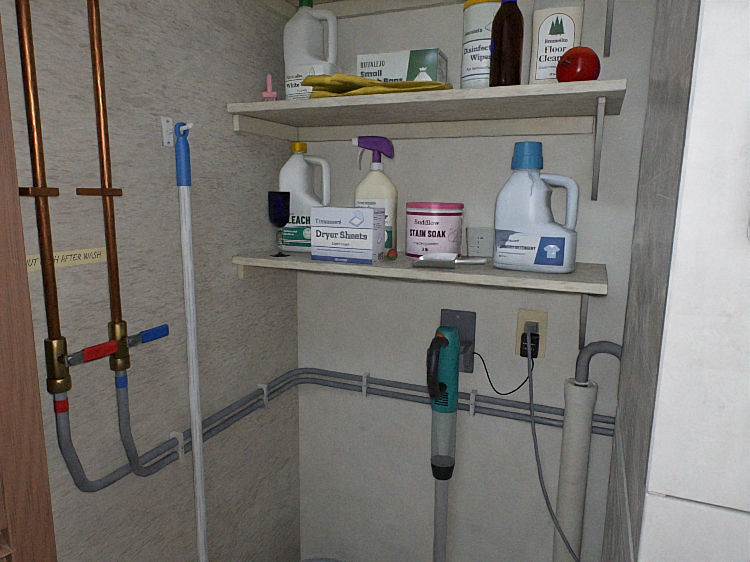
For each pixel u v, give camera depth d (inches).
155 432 40.56
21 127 29.36
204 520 43.89
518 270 40.93
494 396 51.49
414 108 41.50
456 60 47.93
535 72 40.18
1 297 21.93
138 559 39.99
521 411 50.65
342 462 59.85
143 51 36.64
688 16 20.58
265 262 45.99
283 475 59.04
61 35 31.08
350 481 59.82
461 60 47.76
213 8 42.71
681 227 19.10
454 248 45.76
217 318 46.29
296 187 49.29
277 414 56.82
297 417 60.93
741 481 19.61
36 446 23.77
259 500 54.89
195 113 41.78
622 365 38.81
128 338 33.76
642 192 34.53
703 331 19.34
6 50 28.31
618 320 45.94
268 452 55.76
